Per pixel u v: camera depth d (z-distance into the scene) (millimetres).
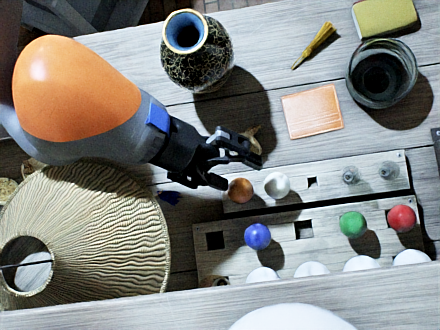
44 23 1678
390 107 905
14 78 595
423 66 913
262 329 359
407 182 866
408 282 448
